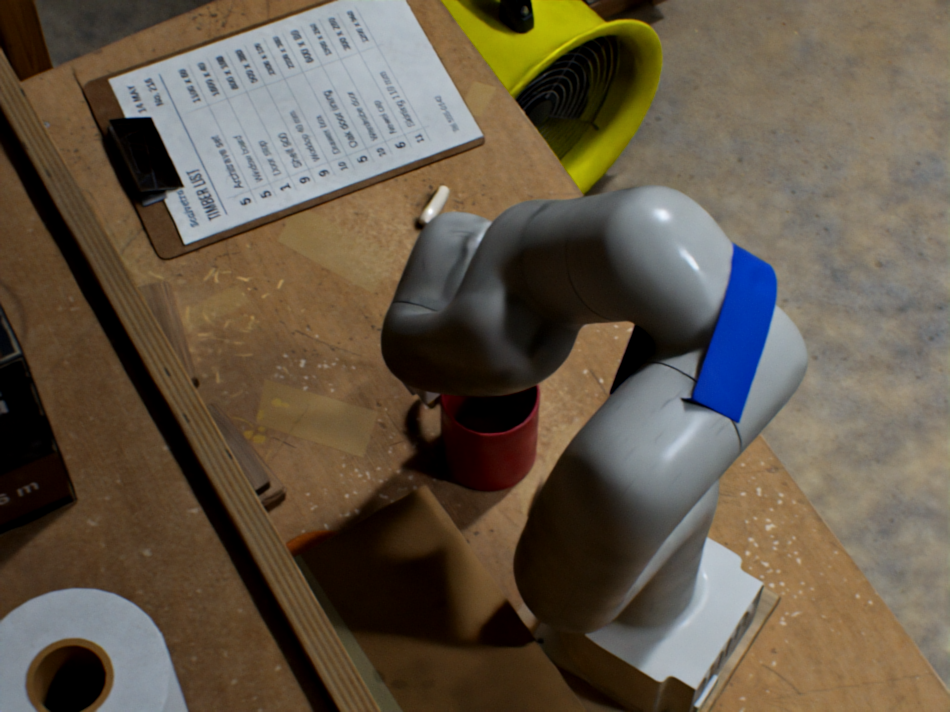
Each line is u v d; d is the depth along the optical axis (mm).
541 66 2517
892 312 2818
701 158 2961
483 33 2588
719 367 1137
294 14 1926
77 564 1028
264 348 1731
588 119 2821
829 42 3078
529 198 1815
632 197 1147
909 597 2587
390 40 1907
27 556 1031
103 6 3118
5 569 1027
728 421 1141
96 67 1896
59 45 3077
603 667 1518
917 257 2867
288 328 1741
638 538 1142
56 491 1028
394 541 1412
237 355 1727
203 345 1732
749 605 1508
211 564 1028
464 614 1382
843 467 2688
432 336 1269
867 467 2687
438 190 1801
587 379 1714
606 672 1522
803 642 1586
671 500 1127
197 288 1764
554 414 1696
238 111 1862
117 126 1833
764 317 1157
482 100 1874
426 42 1905
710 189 2931
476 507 1649
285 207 1804
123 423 1072
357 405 1701
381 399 1704
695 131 2987
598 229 1150
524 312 1229
